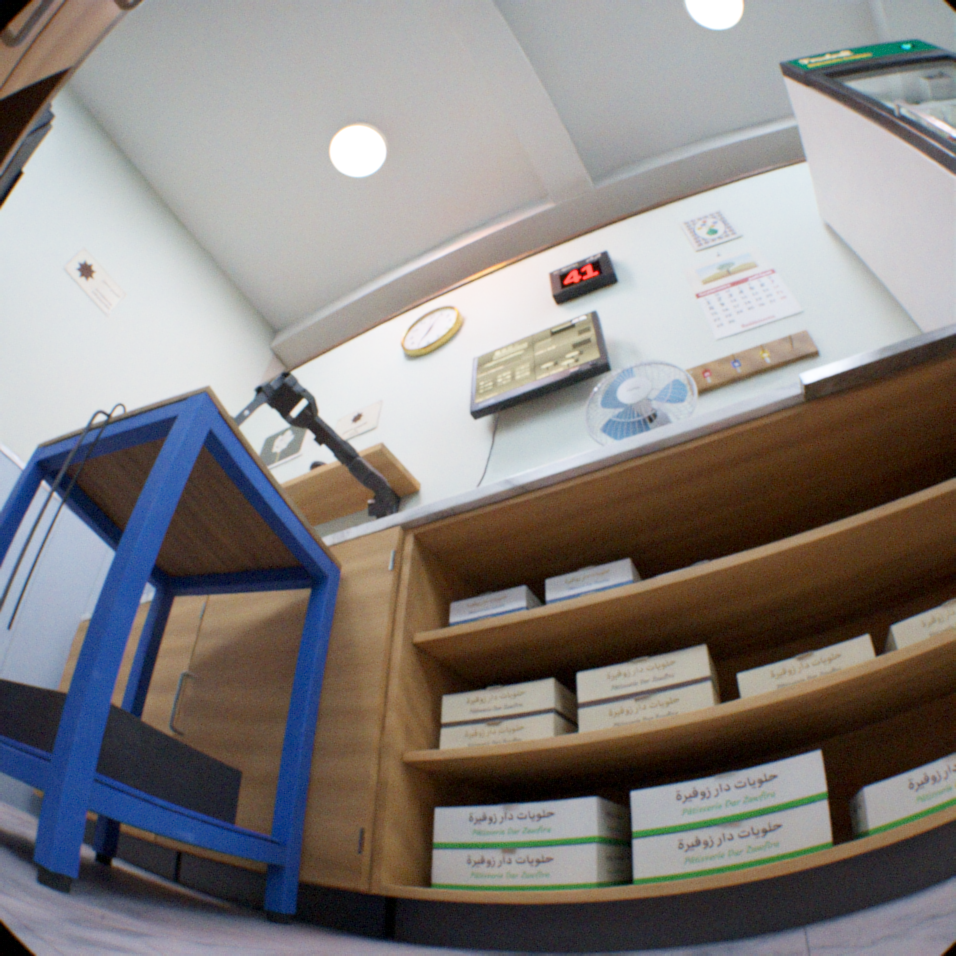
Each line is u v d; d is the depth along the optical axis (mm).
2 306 1673
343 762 840
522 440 1781
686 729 705
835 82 1072
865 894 431
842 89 1031
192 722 1065
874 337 1334
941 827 426
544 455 1695
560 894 584
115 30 1835
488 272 2574
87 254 2147
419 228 2954
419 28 2091
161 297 2594
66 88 1991
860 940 276
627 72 2232
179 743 655
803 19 1832
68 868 345
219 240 2948
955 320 999
